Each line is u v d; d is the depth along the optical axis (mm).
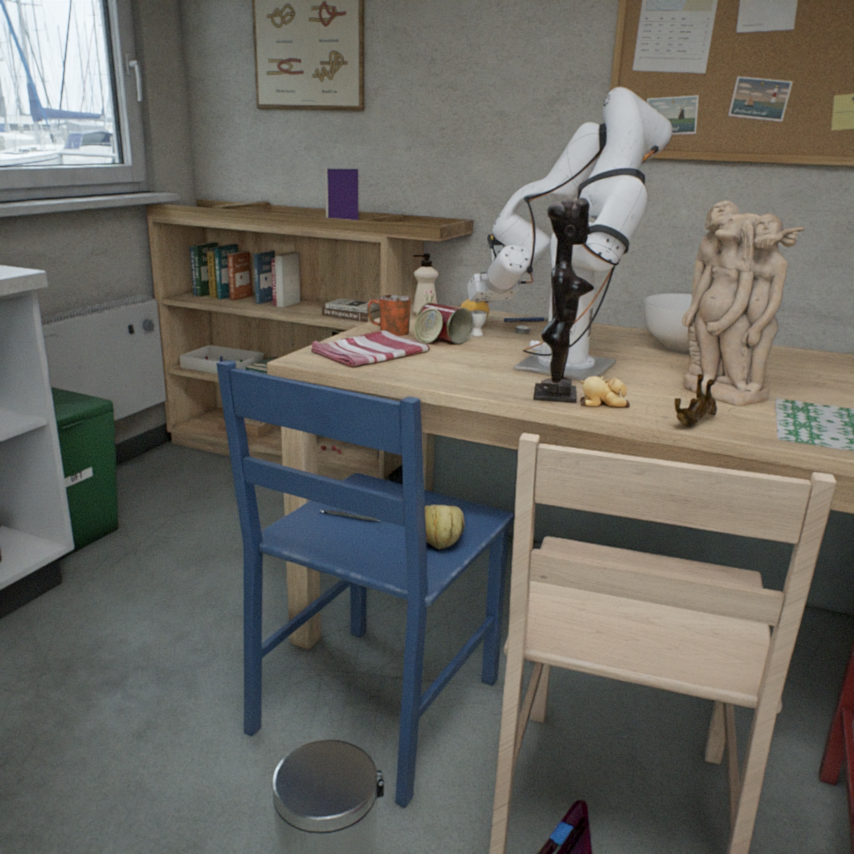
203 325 3291
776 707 1167
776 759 1690
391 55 2668
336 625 2100
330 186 2696
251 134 2985
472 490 2607
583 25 2394
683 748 1712
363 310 2775
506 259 1826
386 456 2842
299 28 2757
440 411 1647
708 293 1578
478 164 2660
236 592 2235
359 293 2992
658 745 1718
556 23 2424
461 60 2577
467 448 2566
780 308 2410
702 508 1069
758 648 1311
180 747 1671
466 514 1742
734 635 1344
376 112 2752
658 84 2345
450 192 2731
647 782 1618
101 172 2756
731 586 1114
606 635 1333
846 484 1359
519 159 2598
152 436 3186
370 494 1367
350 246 2946
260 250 3117
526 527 1164
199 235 3176
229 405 1444
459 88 2608
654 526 2381
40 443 2075
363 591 2016
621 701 1849
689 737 1744
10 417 2029
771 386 1693
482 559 2449
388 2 2617
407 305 1996
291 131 2911
